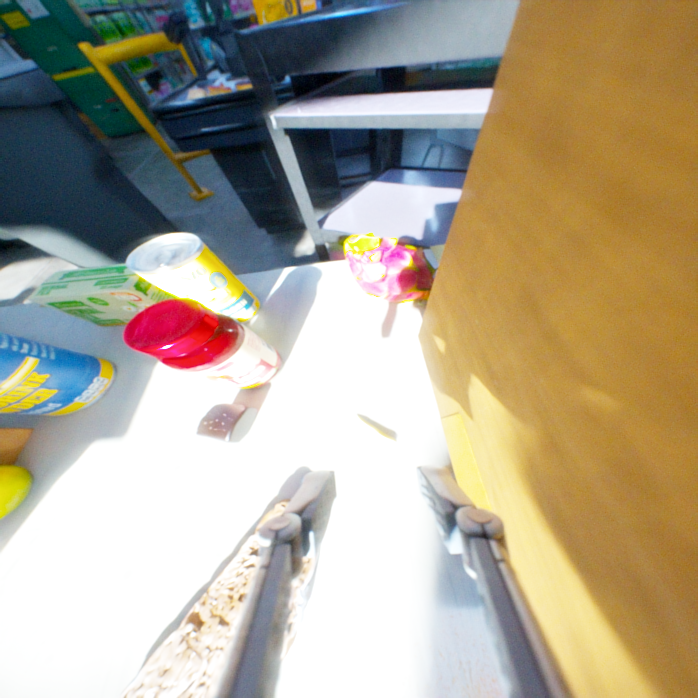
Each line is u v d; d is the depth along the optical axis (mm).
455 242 94
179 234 222
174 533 183
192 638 142
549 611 68
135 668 147
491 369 80
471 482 118
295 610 140
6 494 186
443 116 326
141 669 137
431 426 201
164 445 222
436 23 279
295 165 534
